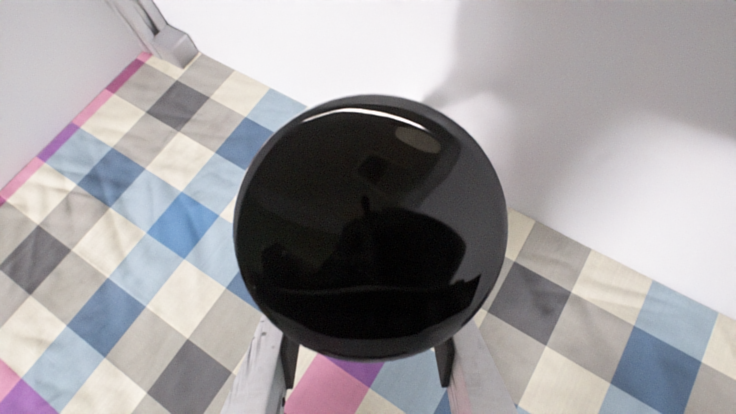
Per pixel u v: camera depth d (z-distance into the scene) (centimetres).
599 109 21.4
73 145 41.2
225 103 41.7
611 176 25.0
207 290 34.4
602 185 26.1
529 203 32.7
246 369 9.8
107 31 41.1
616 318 31.0
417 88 28.5
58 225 37.8
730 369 29.1
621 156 23.2
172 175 38.9
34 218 38.3
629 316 31.0
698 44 16.2
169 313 33.9
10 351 33.7
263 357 10.1
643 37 17.1
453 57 24.1
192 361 32.3
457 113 28.3
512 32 20.5
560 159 26.3
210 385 31.5
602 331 30.7
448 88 26.7
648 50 17.5
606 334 30.6
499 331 31.3
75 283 35.5
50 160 40.7
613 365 29.8
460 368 10.0
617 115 21.1
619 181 25.0
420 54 25.5
